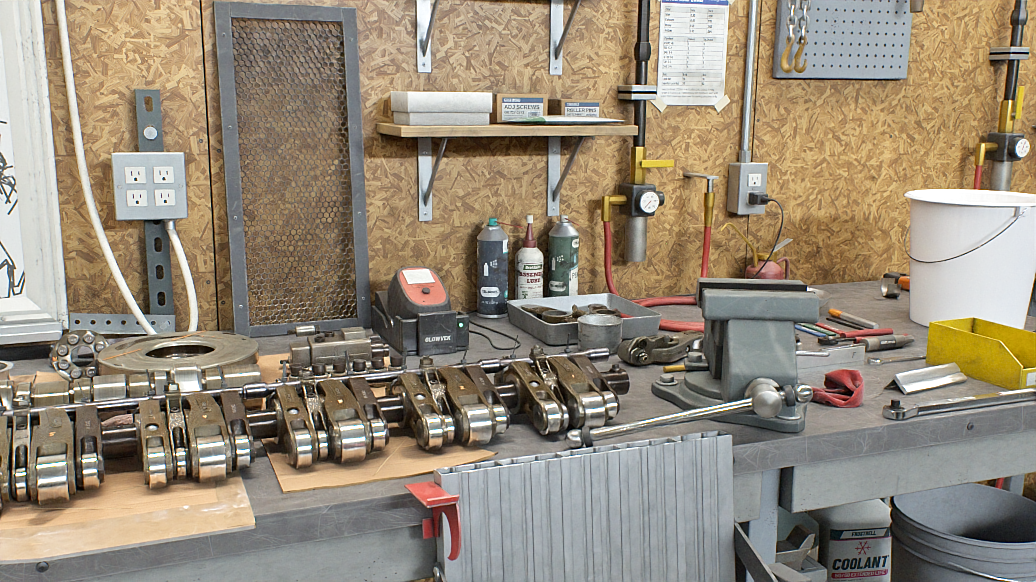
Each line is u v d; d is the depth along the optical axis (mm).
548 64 2093
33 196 1725
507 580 1192
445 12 1990
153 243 1826
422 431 1282
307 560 1155
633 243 2172
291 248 1964
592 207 2197
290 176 1937
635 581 1260
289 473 1217
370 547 1182
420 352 1763
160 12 1795
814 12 2293
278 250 1955
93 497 1143
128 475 1208
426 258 2074
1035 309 2656
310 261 1916
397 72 1977
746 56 2270
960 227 1940
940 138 2528
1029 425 1545
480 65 2038
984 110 2564
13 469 1124
